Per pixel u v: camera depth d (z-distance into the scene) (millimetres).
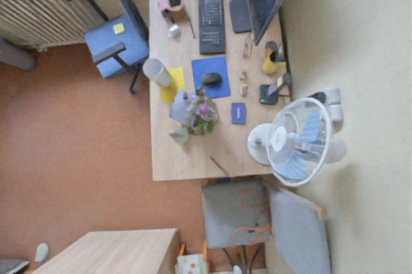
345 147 354
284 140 361
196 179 1377
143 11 1234
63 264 867
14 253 1295
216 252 1317
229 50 702
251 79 689
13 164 1376
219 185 912
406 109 285
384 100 326
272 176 1025
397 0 279
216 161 654
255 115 674
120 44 787
